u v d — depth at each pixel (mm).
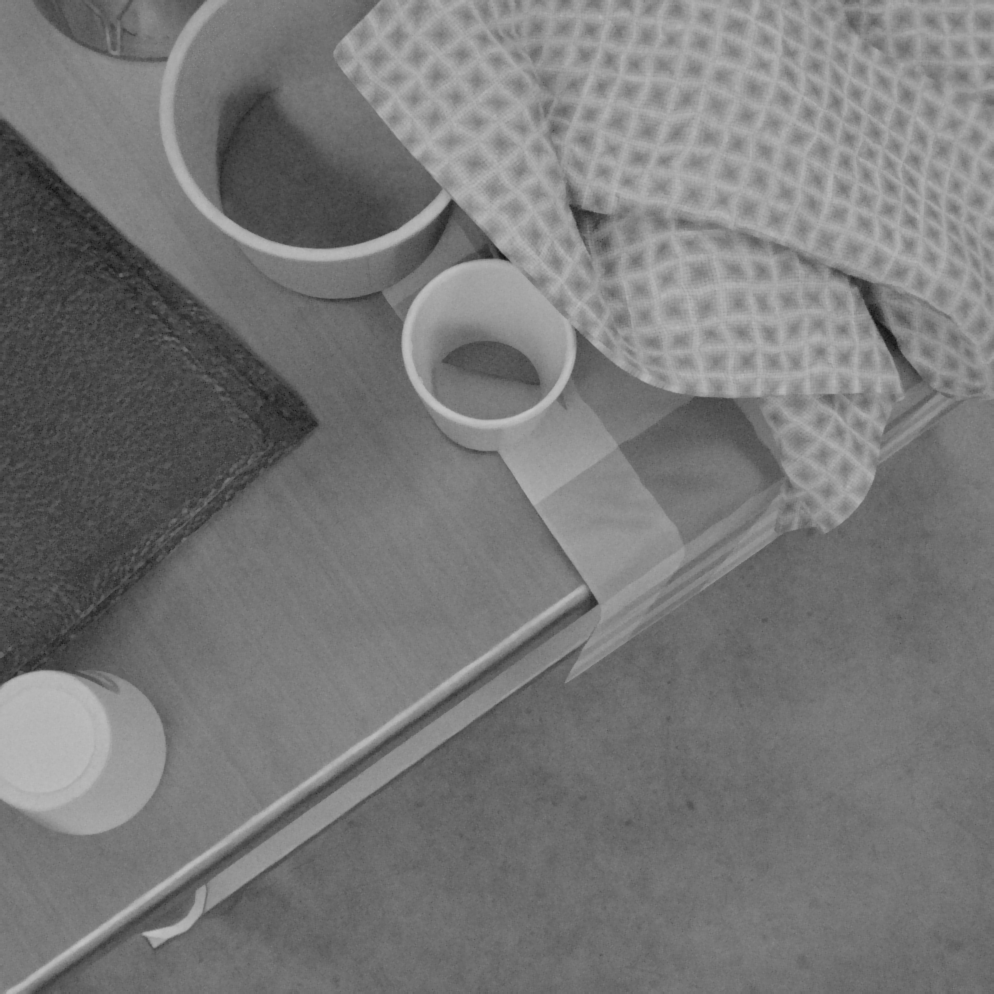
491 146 537
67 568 578
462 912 1452
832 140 564
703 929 1451
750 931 1451
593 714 1479
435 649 585
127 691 561
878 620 1495
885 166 576
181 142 548
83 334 594
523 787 1469
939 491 1514
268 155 604
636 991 1443
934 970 1448
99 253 600
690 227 559
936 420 840
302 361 601
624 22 566
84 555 580
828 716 1481
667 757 1474
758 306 559
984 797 1471
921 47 616
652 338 557
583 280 541
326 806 1213
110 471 586
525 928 1450
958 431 1522
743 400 598
